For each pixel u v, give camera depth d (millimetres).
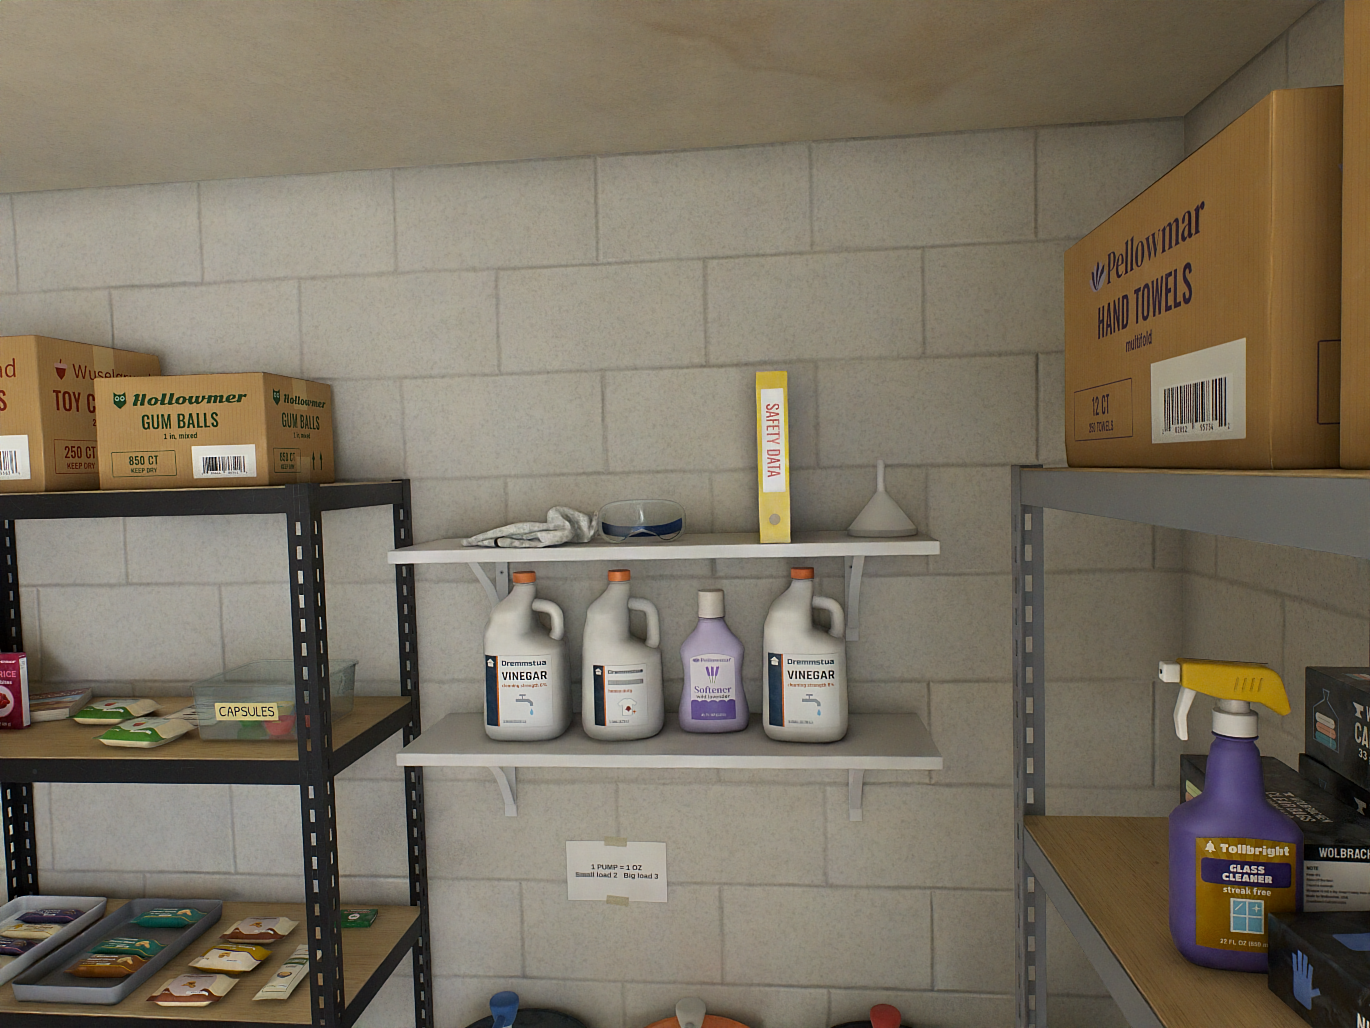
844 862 1758
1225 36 1316
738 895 1784
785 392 1473
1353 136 545
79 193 1848
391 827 1852
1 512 1467
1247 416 636
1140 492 728
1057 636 1693
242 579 1856
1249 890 762
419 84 1402
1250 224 626
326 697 1450
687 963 1802
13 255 1870
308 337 1814
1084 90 1497
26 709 1662
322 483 1704
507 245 1762
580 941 1823
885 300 1693
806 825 1762
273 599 1852
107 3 1140
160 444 1525
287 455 1574
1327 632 1232
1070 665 1693
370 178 1783
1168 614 1670
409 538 1795
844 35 1280
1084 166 1643
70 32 1210
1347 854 790
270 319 1820
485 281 1770
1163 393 778
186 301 1836
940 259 1678
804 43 1301
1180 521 657
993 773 1719
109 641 1895
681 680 1772
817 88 1459
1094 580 1681
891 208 1683
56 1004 1532
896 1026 1511
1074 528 1679
